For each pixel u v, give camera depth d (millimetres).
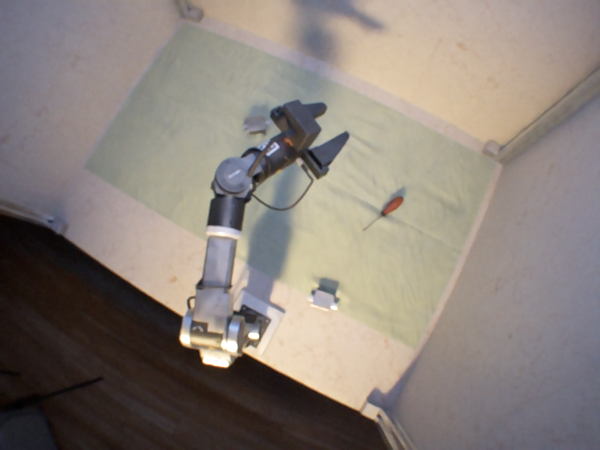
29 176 895
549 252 599
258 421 1730
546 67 686
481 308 774
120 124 1112
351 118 1107
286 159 639
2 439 948
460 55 812
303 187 1072
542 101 787
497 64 769
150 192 1073
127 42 1010
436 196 1066
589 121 622
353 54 1030
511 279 701
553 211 647
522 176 885
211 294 575
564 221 590
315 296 992
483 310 759
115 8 882
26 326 1801
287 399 1749
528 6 575
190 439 1711
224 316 569
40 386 1743
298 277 1030
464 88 917
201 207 1064
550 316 506
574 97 664
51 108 862
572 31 563
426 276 1028
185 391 1754
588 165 573
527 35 641
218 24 1171
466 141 1095
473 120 1025
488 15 654
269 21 1058
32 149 863
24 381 1746
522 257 697
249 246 1045
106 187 1078
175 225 1057
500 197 984
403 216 1056
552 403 396
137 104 1123
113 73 1029
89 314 1817
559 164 697
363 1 805
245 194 604
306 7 922
